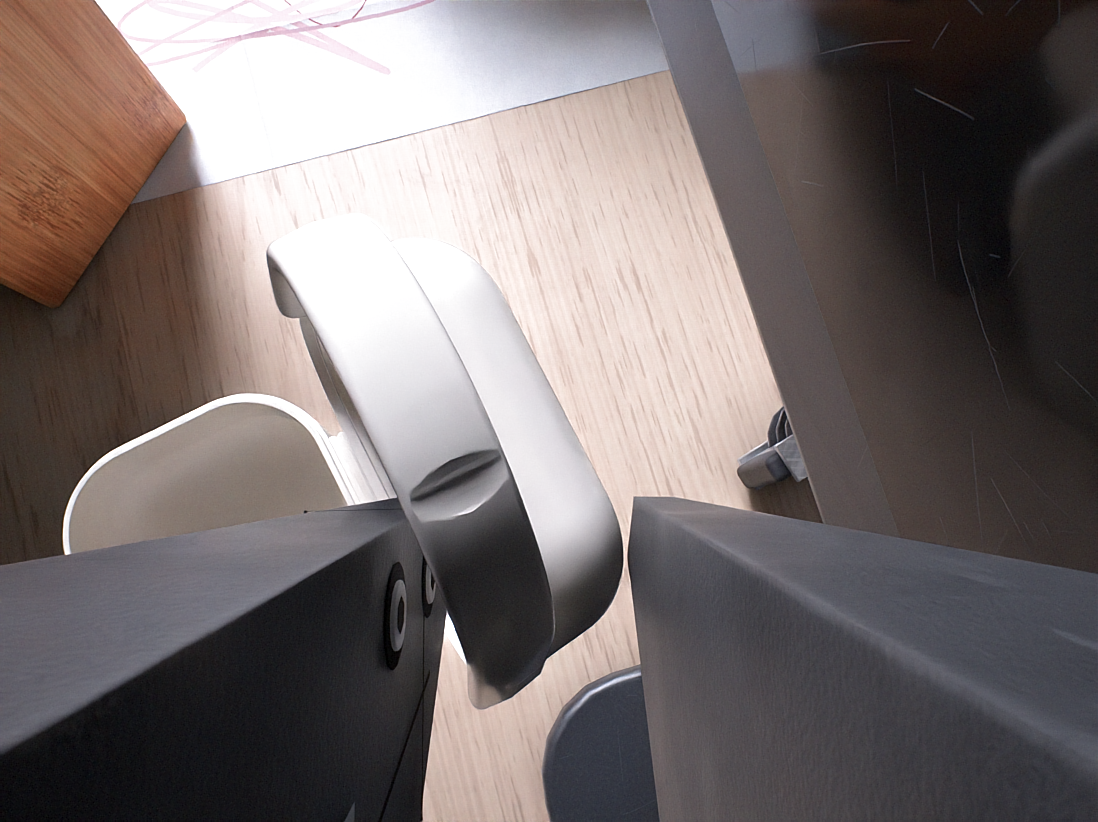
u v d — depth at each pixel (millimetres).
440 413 60
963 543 103
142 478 147
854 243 109
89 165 231
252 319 253
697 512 74
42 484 243
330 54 268
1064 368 80
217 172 260
